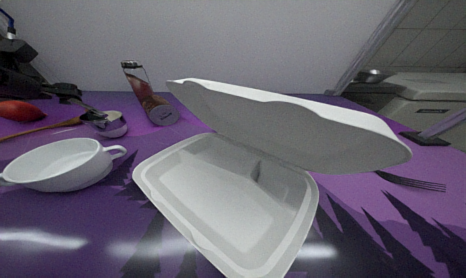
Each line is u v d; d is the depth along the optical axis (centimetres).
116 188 22.0
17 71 24.8
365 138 10.7
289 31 46.0
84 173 19.6
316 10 42.0
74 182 19.3
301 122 13.4
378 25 44.6
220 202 20.1
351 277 13.9
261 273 12.3
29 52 25.5
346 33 46.3
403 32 103.4
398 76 99.6
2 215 18.4
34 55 26.4
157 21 44.3
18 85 24.1
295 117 13.1
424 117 83.5
